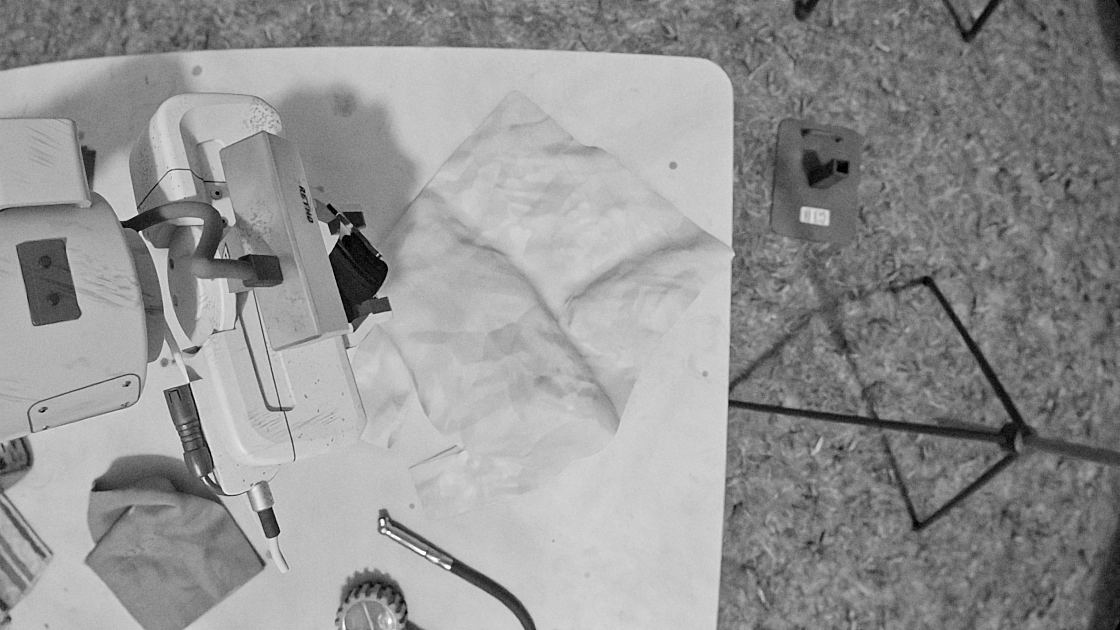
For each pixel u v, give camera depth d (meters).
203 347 0.248
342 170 0.590
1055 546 1.313
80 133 0.590
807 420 1.322
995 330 1.332
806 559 1.310
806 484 1.316
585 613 0.576
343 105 0.593
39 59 1.343
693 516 0.580
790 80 1.351
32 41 1.345
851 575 1.309
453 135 0.592
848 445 1.320
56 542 0.574
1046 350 1.332
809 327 1.319
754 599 1.306
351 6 1.351
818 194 1.336
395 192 0.590
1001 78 1.357
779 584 1.287
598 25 1.350
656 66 0.596
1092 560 1.312
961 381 1.327
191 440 0.243
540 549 0.578
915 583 1.309
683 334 0.586
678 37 1.339
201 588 0.568
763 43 1.354
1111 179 1.336
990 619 1.306
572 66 0.596
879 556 1.311
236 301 0.253
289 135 0.591
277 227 0.221
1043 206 1.345
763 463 1.311
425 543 0.577
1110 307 1.337
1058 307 1.336
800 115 1.348
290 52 0.595
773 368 1.326
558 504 0.579
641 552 0.578
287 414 0.269
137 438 0.579
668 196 0.591
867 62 1.354
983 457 1.321
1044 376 1.329
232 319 0.254
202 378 0.254
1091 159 1.351
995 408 1.325
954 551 1.299
